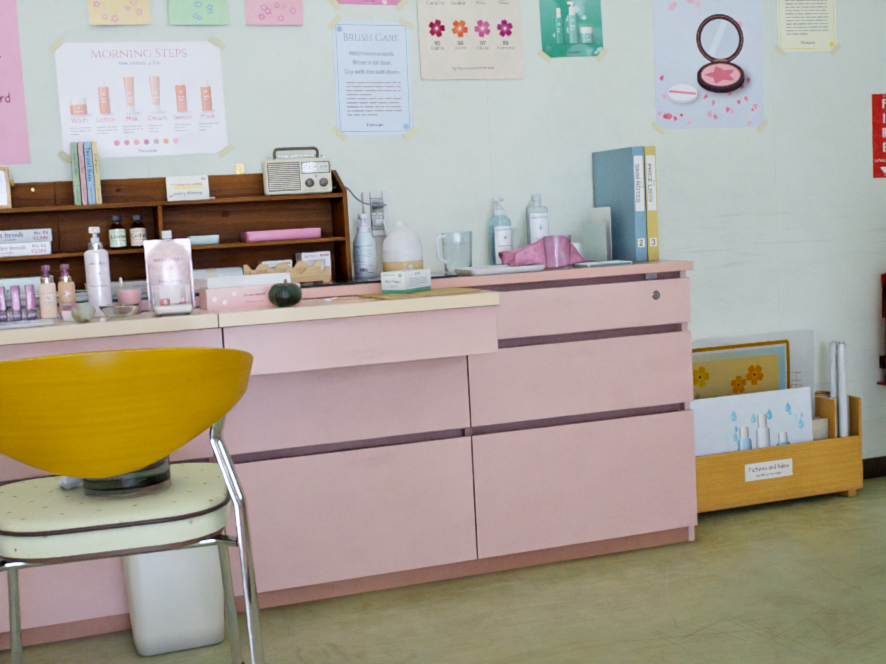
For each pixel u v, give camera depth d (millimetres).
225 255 2997
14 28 2811
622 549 3085
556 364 2954
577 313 2962
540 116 3271
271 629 2634
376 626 2617
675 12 3380
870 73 3615
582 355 2975
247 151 3015
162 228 2817
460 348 2634
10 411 1815
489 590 2824
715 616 2566
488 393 2900
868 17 3597
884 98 3637
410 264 2859
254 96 3010
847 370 3674
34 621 2590
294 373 2737
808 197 3577
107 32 2881
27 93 2833
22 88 2826
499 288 2935
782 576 2811
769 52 3493
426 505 2869
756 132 3500
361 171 3117
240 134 3006
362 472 2810
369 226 3112
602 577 2877
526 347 2923
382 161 3133
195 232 2968
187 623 2524
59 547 1885
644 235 3125
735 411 3398
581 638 2478
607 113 3337
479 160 3222
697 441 3361
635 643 2433
